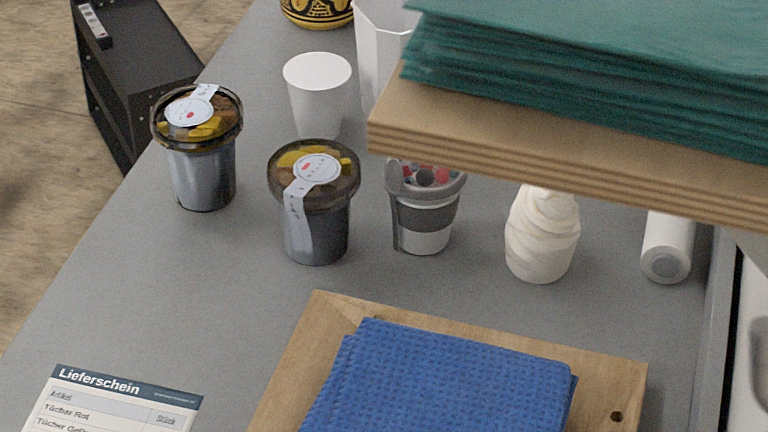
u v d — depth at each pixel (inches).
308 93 46.96
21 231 95.78
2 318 88.00
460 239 44.77
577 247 44.48
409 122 17.87
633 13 17.08
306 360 38.64
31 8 123.88
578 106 17.79
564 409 33.53
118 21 100.21
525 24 17.07
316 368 38.38
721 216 17.01
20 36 119.42
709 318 38.87
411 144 17.98
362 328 35.71
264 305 41.97
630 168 17.09
